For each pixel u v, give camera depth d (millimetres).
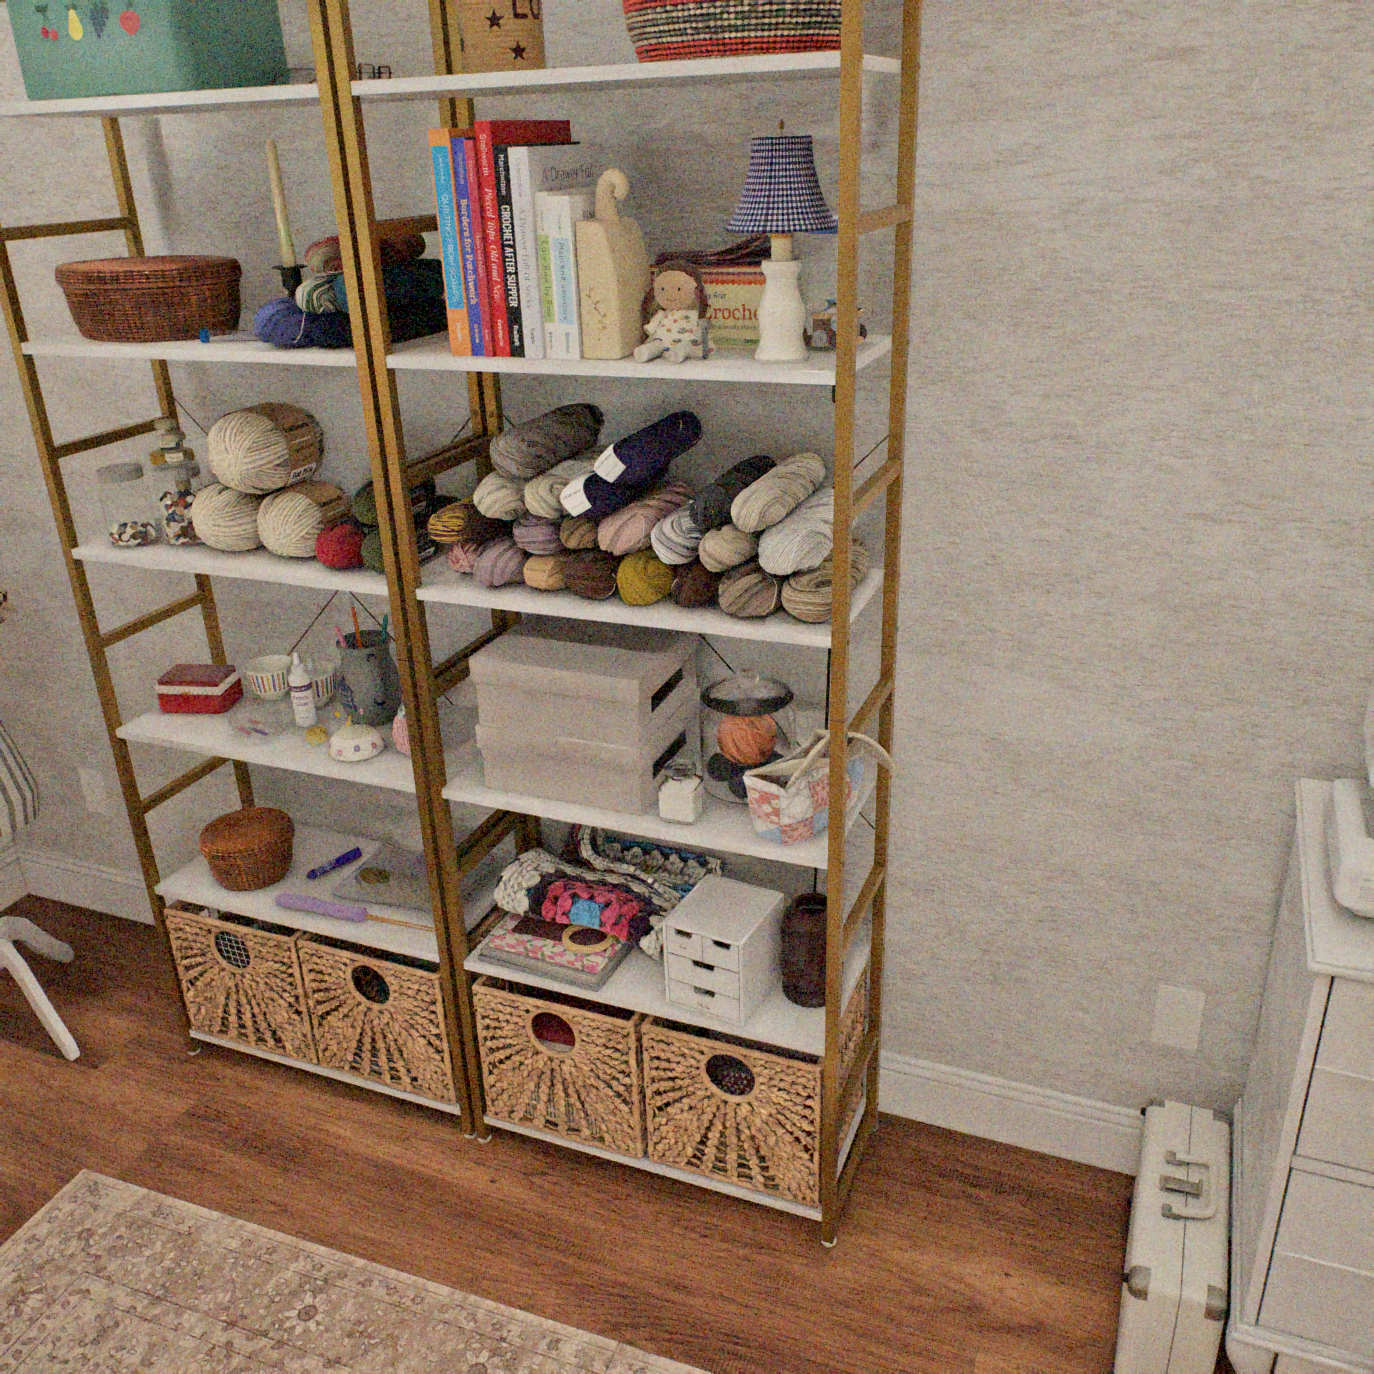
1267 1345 1617
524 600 1796
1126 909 1998
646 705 1854
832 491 1809
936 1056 2260
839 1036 1896
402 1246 2094
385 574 1928
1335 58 1462
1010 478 1800
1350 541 1659
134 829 2342
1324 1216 1524
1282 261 1563
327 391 2204
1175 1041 2052
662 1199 2167
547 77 1479
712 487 1665
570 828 2384
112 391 2399
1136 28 1526
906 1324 1924
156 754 2767
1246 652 1768
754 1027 1952
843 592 1591
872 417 1843
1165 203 1588
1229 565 1730
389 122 1957
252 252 2150
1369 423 1596
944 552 1882
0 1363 1910
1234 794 1855
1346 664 1722
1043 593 1848
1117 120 1572
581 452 2055
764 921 1955
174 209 2178
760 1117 2020
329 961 2279
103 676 2212
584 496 1688
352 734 2102
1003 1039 2189
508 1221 2135
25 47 1767
